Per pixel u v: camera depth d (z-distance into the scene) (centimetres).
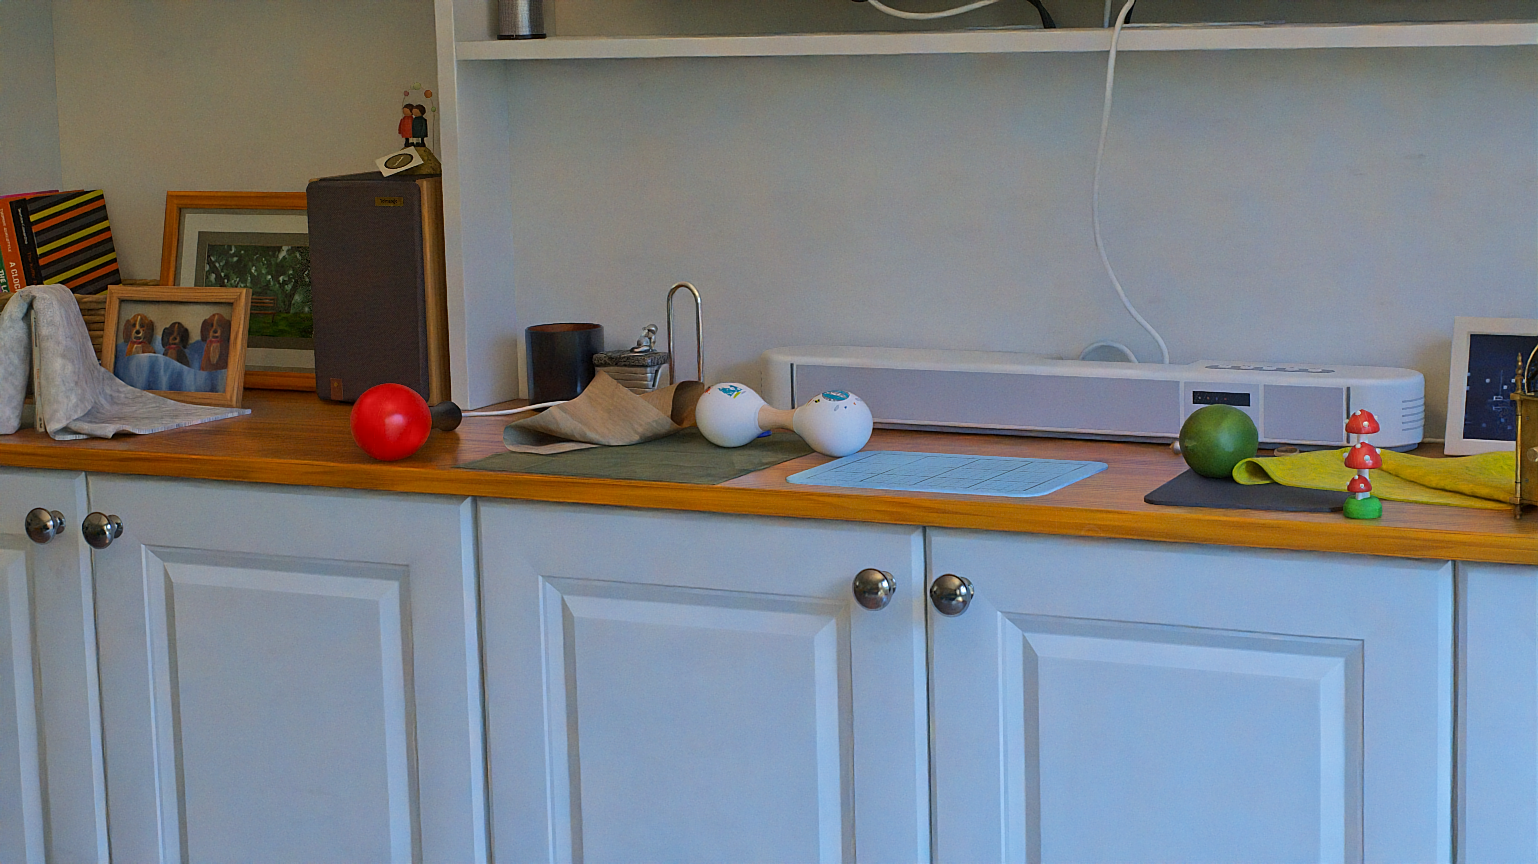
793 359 288.5
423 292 306.8
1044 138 284.0
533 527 268.6
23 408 317.8
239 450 284.8
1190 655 241.9
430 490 271.1
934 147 289.3
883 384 284.2
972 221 288.6
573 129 307.6
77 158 350.7
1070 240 284.2
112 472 288.0
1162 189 279.3
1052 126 283.4
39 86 348.0
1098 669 245.3
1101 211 282.4
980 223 288.2
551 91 308.2
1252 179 275.1
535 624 270.0
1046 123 283.7
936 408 281.9
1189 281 279.4
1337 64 270.0
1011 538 247.3
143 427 298.7
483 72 306.6
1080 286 284.4
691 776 264.8
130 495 289.4
